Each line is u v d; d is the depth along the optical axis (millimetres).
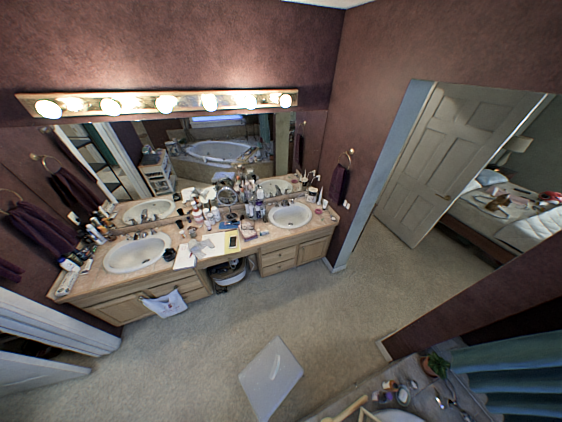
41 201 1313
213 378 1551
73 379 1522
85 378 1529
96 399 1438
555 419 703
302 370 1247
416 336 1309
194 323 1867
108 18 931
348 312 1992
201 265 1586
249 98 1228
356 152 1467
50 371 1317
